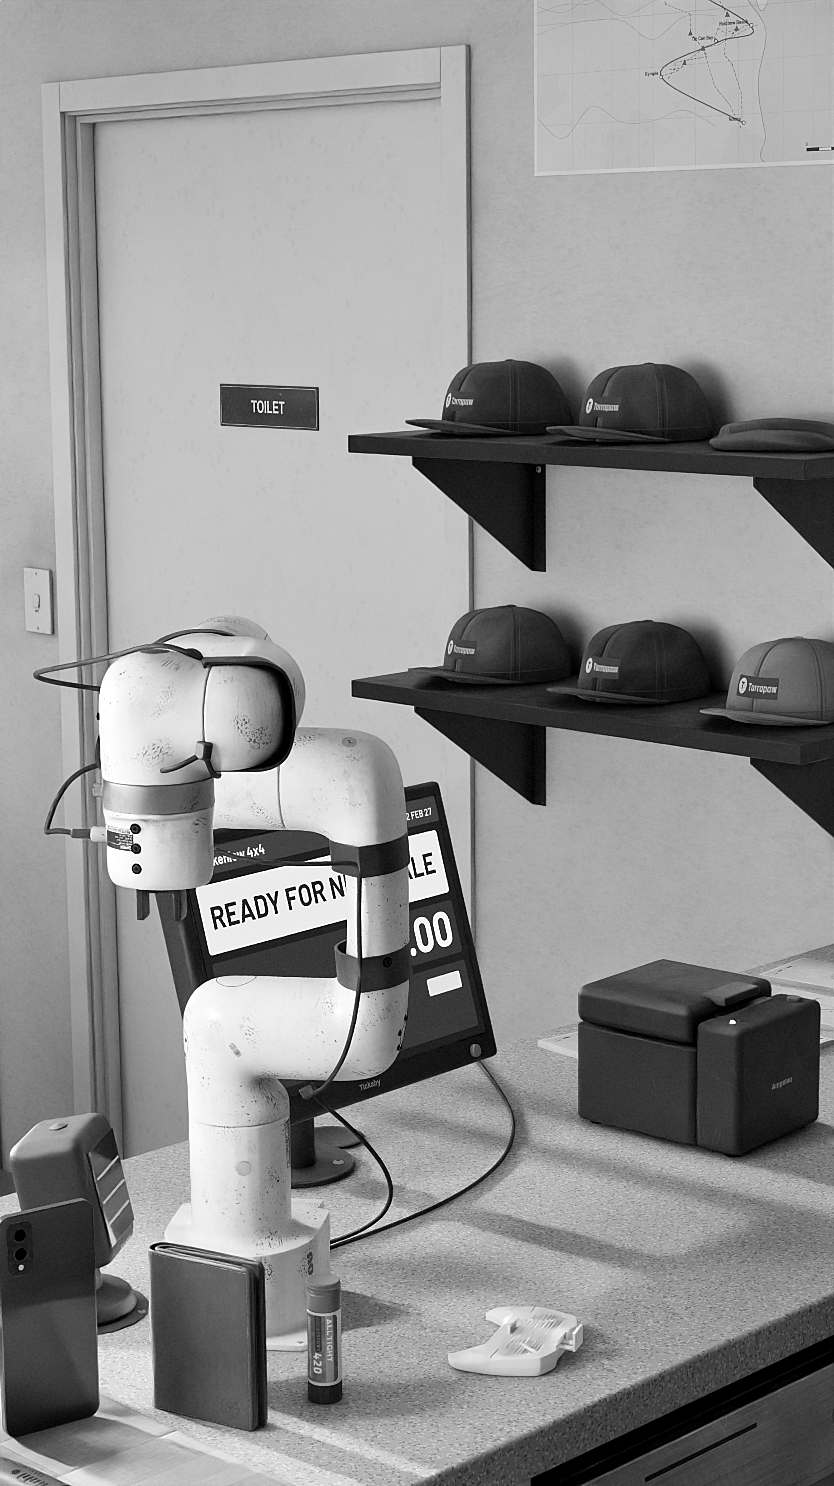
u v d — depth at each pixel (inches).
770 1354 84.47
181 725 71.15
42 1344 76.13
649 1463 82.15
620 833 153.40
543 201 151.37
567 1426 77.69
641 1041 101.50
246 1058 81.96
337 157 165.33
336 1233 92.48
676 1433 83.42
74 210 181.85
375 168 163.13
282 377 171.45
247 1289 75.96
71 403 183.86
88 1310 76.85
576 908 156.60
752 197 141.01
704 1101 99.91
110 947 190.97
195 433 178.20
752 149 140.56
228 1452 75.40
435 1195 96.17
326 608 171.31
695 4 141.87
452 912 100.48
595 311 149.70
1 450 190.52
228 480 176.45
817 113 137.34
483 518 151.94
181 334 177.92
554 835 157.10
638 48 145.00
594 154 148.23
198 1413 77.57
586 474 151.73
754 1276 88.13
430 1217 93.95
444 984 99.51
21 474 189.21
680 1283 87.60
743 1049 98.75
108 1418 77.33
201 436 177.80
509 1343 81.27
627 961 154.29
